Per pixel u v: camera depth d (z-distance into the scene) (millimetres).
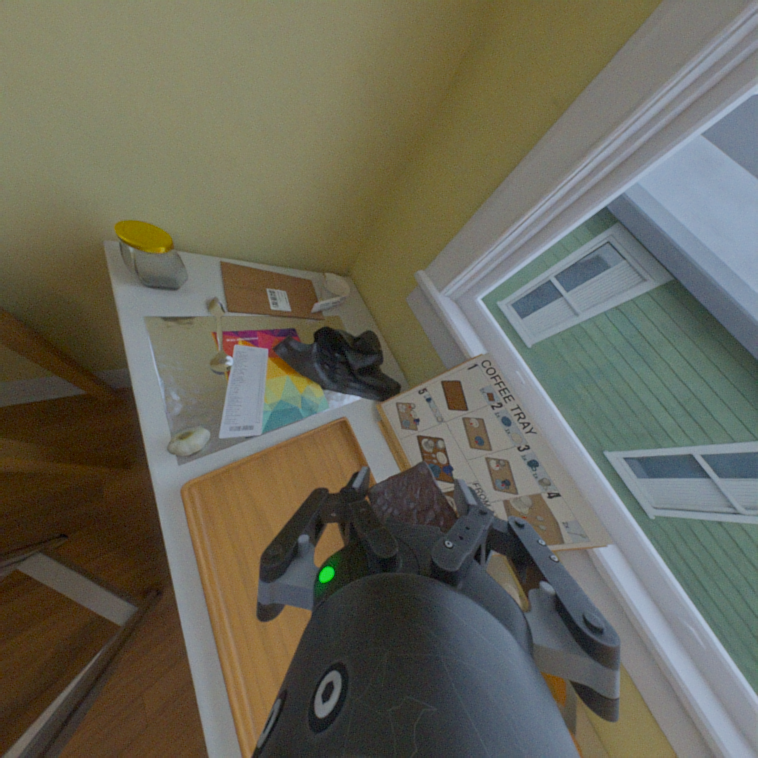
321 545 344
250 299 488
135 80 274
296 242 584
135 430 770
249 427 370
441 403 469
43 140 284
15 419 641
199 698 228
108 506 662
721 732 322
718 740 312
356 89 366
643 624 346
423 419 489
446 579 76
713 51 225
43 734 273
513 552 110
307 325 552
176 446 283
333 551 350
